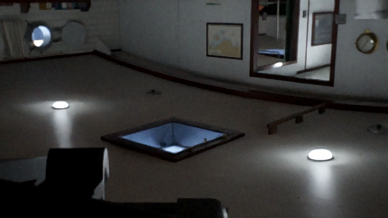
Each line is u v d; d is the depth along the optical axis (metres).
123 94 4.359
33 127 3.321
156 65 5.704
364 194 1.940
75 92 4.327
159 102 4.125
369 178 2.130
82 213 0.110
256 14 4.687
